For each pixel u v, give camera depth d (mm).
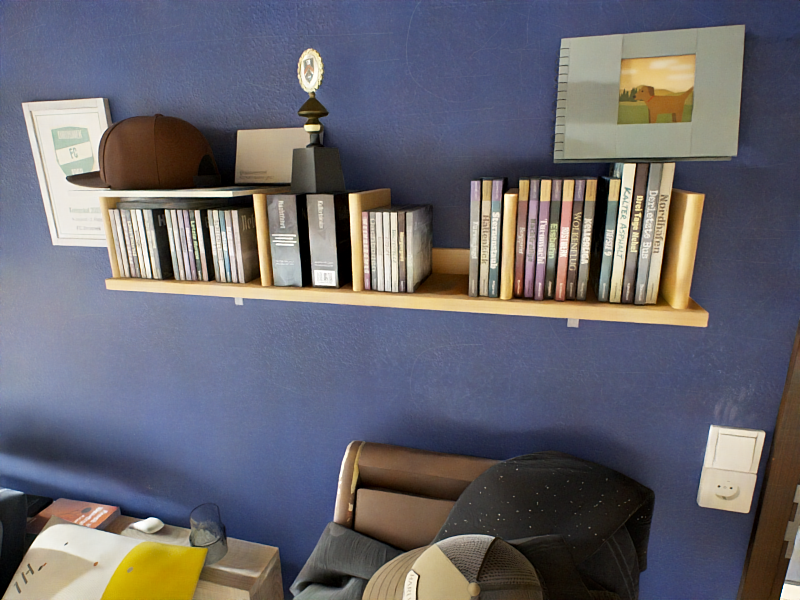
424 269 807
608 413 877
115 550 1022
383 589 745
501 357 901
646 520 811
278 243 777
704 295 782
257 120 899
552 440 919
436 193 849
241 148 900
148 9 895
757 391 800
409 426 994
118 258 866
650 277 655
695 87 672
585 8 718
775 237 734
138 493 1264
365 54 817
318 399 1034
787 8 657
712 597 922
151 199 909
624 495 772
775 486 819
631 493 774
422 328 926
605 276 669
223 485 1176
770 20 665
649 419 860
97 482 1295
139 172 787
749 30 674
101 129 982
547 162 789
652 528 915
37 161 1039
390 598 732
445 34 776
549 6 729
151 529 1191
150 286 847
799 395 771
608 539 747
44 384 1244
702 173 736
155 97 941
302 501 1124
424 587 656
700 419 837
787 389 776
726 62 662
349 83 837
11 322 1214
